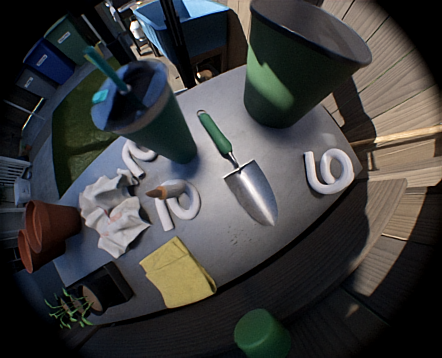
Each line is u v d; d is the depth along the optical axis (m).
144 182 0.286
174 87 1.308
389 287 0.073
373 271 0.111
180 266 0.249
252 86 0.213
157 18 0.759
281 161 0.287
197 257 0.264
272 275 0.221
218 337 0.133
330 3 0.185
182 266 0.249
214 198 0.280
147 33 0.753
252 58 0.162
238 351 0.120
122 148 0.298
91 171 0.293
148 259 0.257
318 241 0.222
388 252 0.111
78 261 0.258
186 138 0.198
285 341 0.074
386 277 0.087
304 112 0.218
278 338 0.075
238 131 0.298
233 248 0.266
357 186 0.266
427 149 0.136
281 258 0.254
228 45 0.859
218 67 1.258
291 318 0.118
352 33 0.090
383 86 0.249
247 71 0.205
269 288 0.192
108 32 0.303
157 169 0.289
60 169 1.198
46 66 0.924
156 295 0.250
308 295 0.132
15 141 1.177
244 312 0.166
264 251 0.263
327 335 0.081
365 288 0.101
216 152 0.292
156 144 0.149
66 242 0.265
